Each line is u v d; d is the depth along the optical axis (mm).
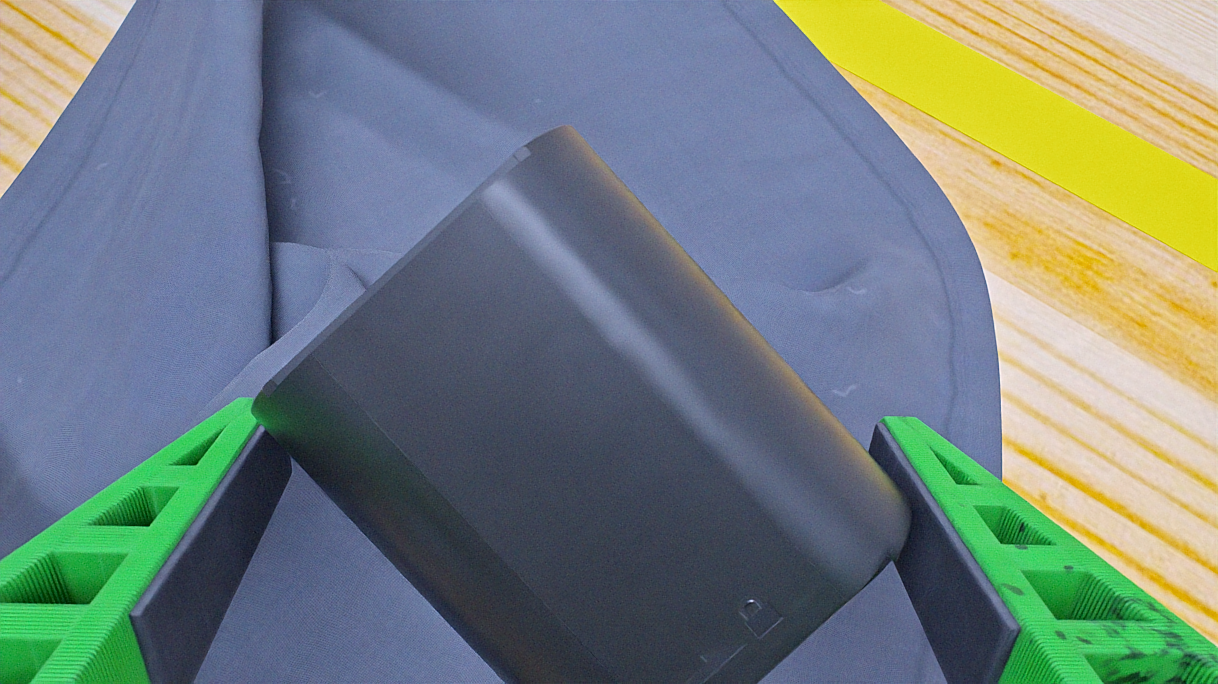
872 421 145
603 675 78
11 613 63
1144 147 186
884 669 135
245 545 85
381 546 82
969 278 166
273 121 167
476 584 78
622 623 77
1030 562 75
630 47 183
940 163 179
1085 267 172
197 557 74
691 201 168
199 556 74
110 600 64
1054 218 176
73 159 159
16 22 173
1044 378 160
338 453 78
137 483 79
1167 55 199
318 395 76
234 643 107
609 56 181
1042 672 65
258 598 108
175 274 130
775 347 136
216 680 106
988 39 195
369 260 145
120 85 164
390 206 161
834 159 176
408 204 162
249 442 88
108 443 122
